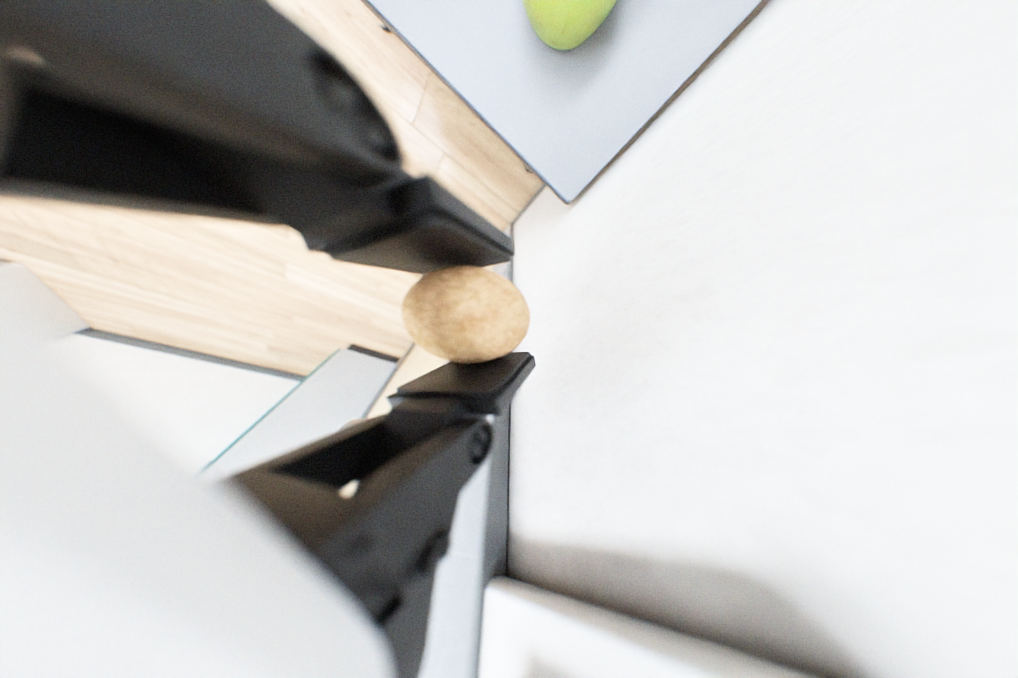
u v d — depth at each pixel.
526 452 0.090
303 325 1.301
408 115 0.599
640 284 0.095
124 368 1.280
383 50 0.513
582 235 0.184
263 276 1.020
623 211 0.149
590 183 0.264
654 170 0.148
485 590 0.060
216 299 1.133
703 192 0.097
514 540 0.071
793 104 0.086
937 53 0.057
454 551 0.074
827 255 0.051
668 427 0.056
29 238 0.870
